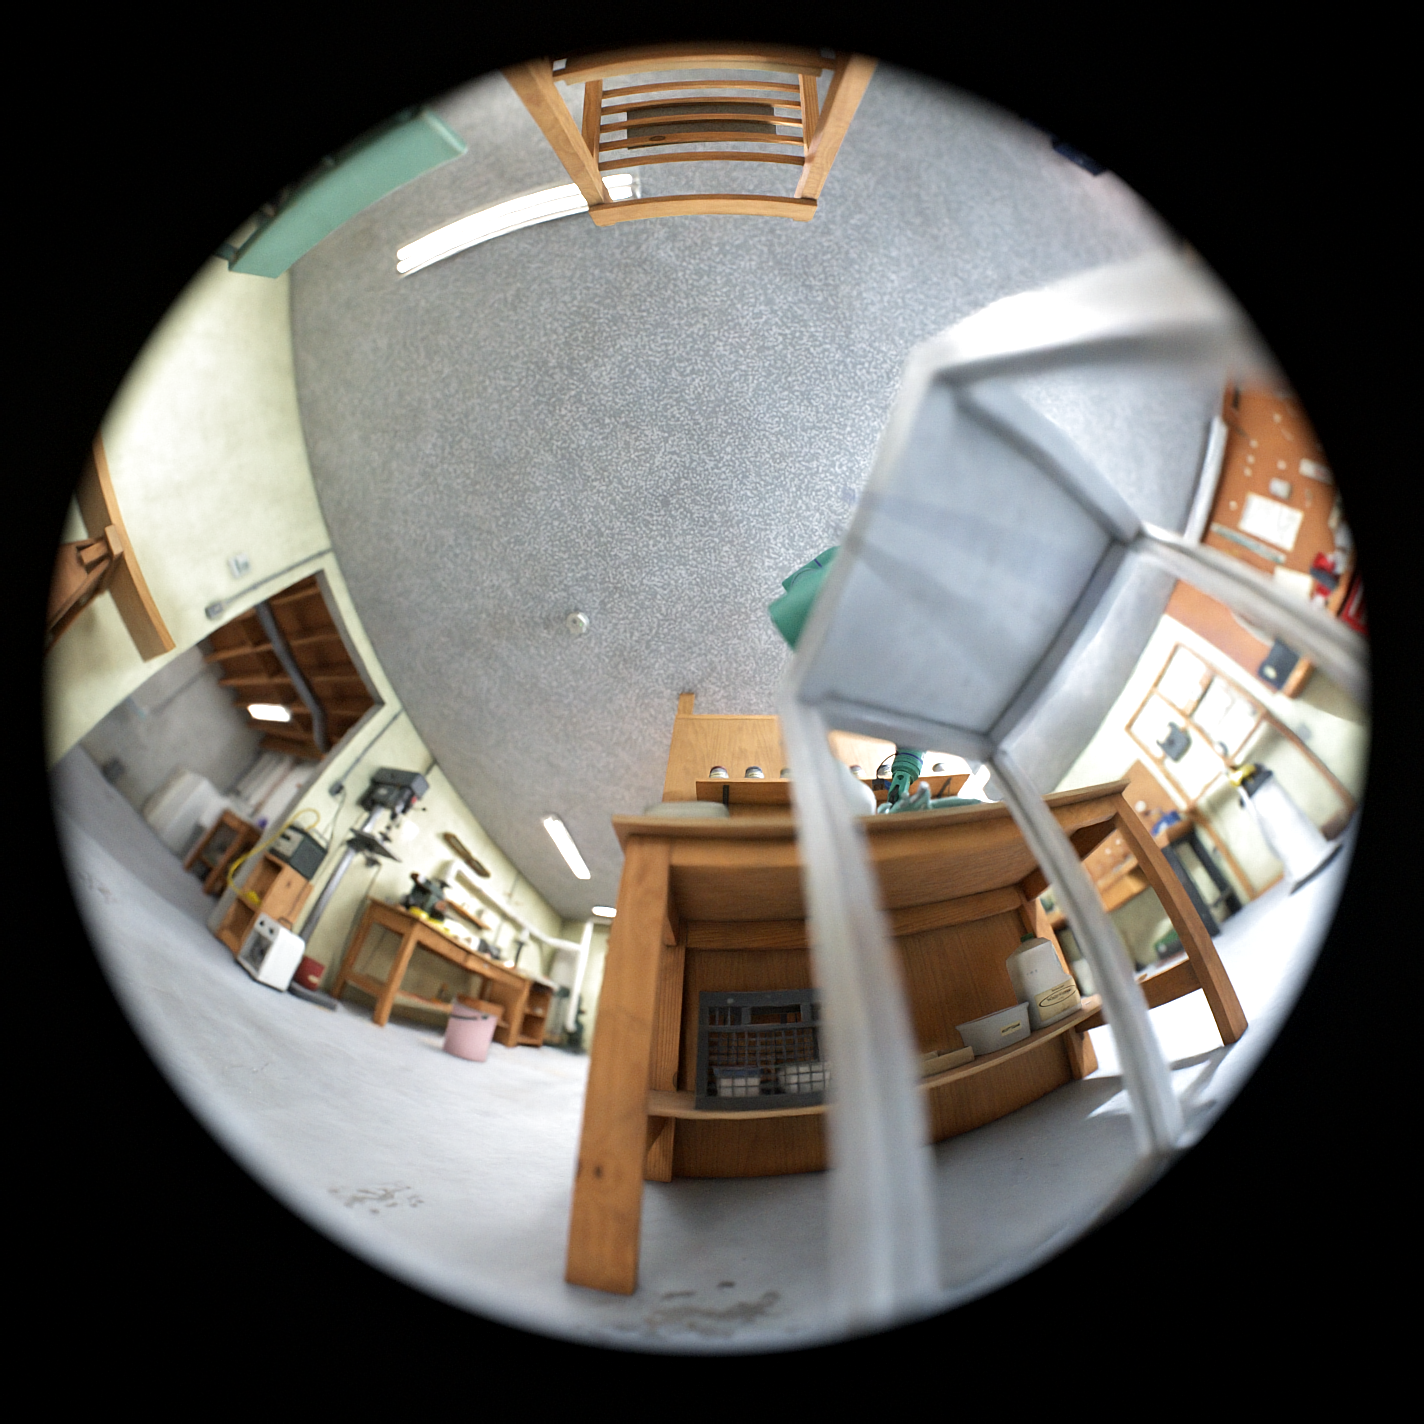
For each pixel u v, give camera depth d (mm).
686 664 2012
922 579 360
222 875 1151
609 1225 131
